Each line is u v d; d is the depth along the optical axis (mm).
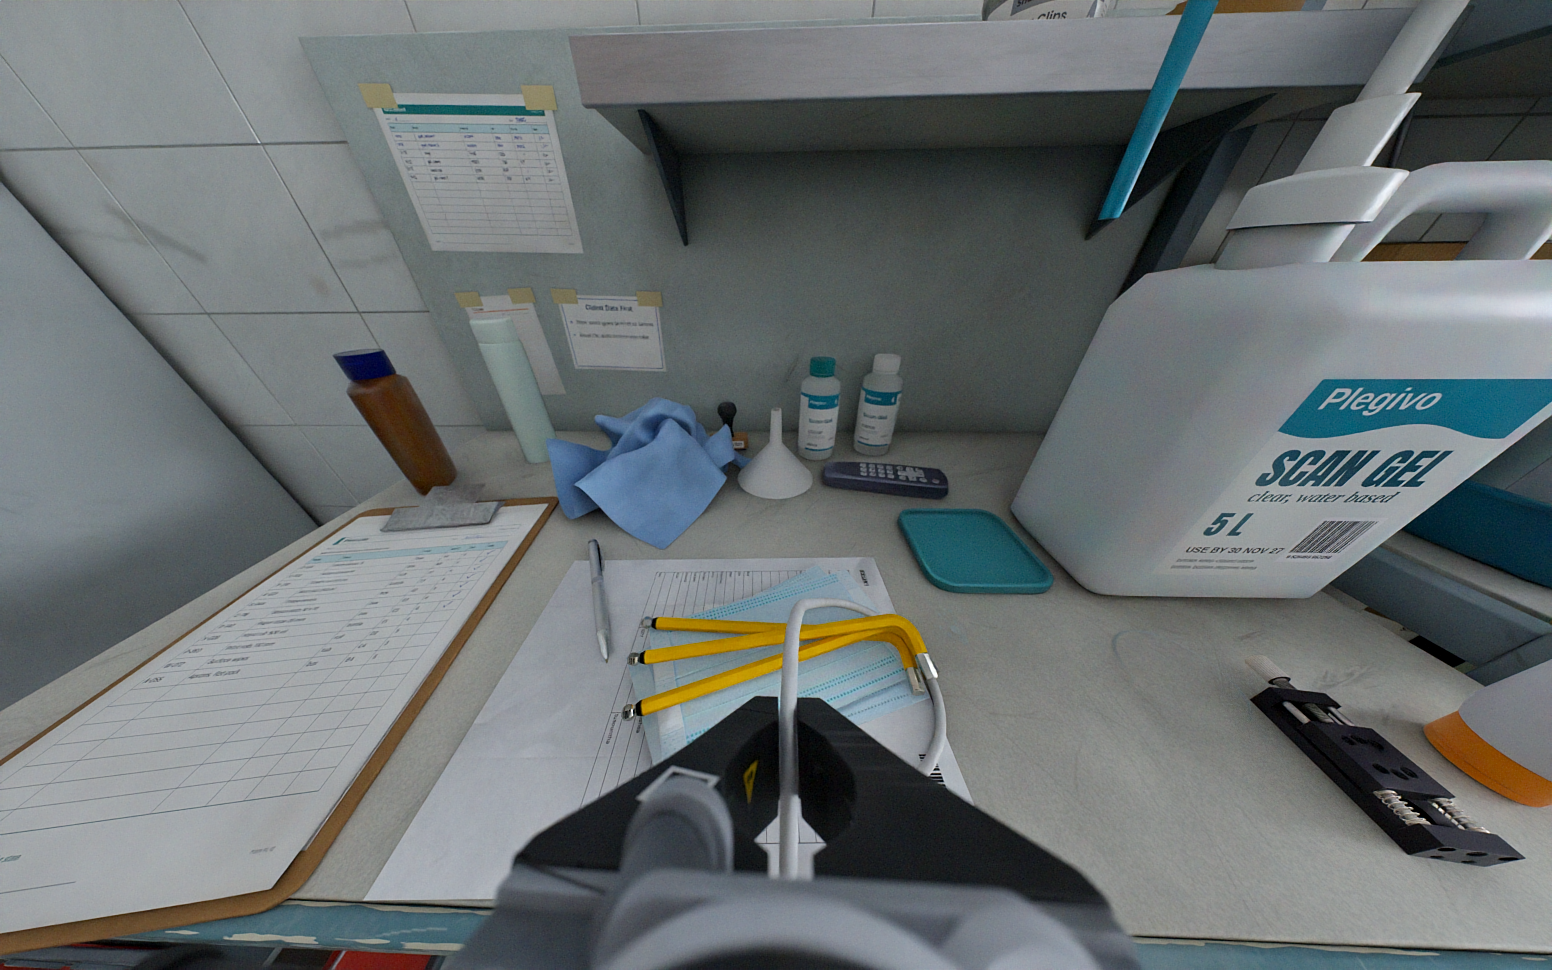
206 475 600
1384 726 206
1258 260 197
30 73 392
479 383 557
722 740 93
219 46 377
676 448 378
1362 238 191
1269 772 188
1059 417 310
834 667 230
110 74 391
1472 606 237
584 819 63
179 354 564
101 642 506
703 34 246
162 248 482
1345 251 195
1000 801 179
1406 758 179
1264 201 190
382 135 399
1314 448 200
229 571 626
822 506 403
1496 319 164
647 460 366
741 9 353
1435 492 214
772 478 421
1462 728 189
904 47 247
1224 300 200
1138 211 417
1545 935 142
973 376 529
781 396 555
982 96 260
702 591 297
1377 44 240
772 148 384
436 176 416
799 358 522
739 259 455
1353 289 165
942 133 347
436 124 391
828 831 89
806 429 476
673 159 376
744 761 90
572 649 253
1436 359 173
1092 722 210
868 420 481
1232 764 191
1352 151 172
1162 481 230
